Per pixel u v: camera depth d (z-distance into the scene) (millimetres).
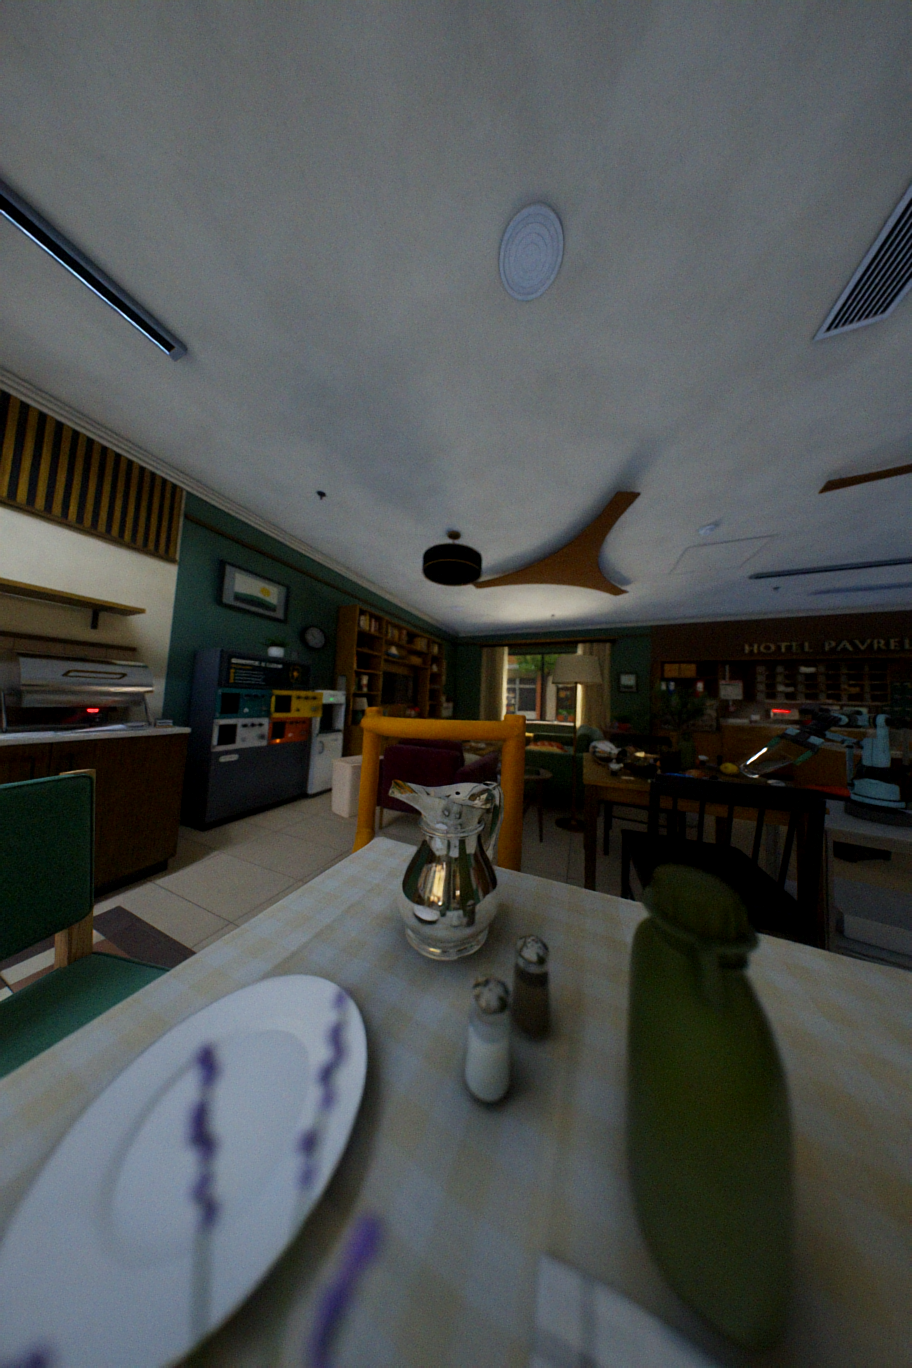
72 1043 255
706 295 1045
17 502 1422
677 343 1186
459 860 367
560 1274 158
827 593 3597
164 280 1052
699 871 202
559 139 765
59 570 1560
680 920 184
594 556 2751
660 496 2048
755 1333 133
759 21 627
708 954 161
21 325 1196
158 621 1926
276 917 407
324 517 2412
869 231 895
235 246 966
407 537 2670
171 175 837
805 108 716
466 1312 149
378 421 1561
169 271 1029
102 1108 207
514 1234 171
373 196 861
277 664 2347
